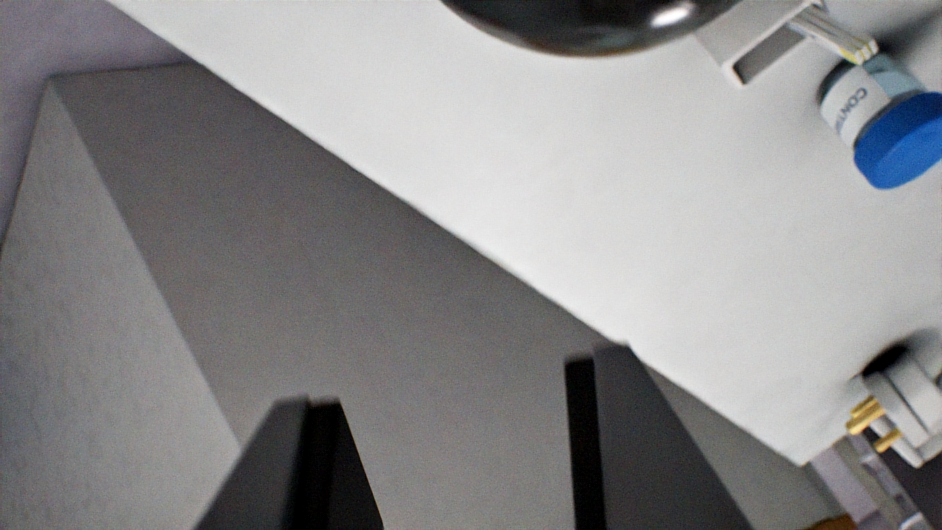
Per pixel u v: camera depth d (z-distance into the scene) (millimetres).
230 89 1792
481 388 1634
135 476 1668
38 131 1739
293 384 1542
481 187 507
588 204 554
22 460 1938
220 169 1701
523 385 1660
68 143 1678
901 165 560
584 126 510
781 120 578
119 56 1729
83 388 1747
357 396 1563
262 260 1635
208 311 1562
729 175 592
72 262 1718
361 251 1700
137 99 1723
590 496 89
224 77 403
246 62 400
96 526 1777
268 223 1674
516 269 565
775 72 547
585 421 95
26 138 1757
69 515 1839
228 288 1592
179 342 1534
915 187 696
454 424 1587
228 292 1588
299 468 97
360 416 1547
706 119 548
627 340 667
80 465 1788
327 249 1682
